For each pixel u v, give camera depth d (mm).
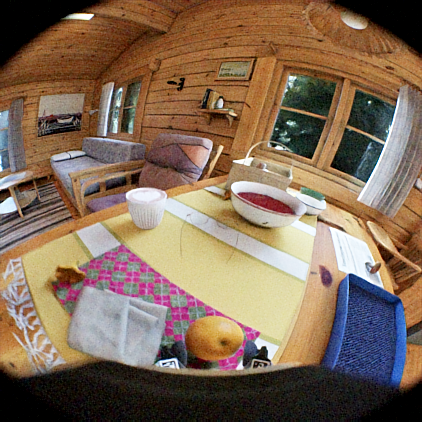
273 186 607
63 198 1521
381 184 587
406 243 650
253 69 714
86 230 311
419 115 238
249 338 180
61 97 1268
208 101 916
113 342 119
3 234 701
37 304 124
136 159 1427
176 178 1012
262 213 386
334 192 875
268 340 181
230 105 962
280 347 170
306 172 924
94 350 98
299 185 1005
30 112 960
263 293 267
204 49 726
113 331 134
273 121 922
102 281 214
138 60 1030
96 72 1295
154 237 349
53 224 1099
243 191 558
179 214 455
